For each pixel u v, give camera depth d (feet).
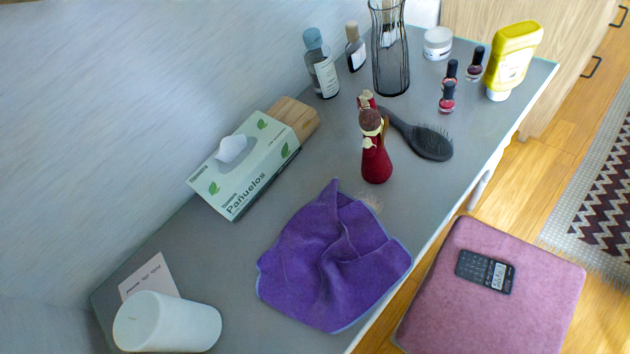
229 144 1.854
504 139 1.749
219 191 1.783
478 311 2.071
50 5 1.172
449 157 1.730
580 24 2.614
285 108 2.126
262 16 1.900
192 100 1.842
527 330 1.939
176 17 1.540
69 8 1.221
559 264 2.088
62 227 1.645
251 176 1.822
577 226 3.492
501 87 1.771
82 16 1.266
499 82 1.745
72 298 1.908
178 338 1.280
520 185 3.940
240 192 1.812
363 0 2.505
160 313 1.185
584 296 3.126
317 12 2.211
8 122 1.256
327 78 2.104
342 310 1.434
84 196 1.651
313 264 1.626
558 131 4.199
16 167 1.356
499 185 4.016
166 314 1.212
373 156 1.621
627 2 5.132
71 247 1.739
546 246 3.474
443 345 2.020
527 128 3.853
